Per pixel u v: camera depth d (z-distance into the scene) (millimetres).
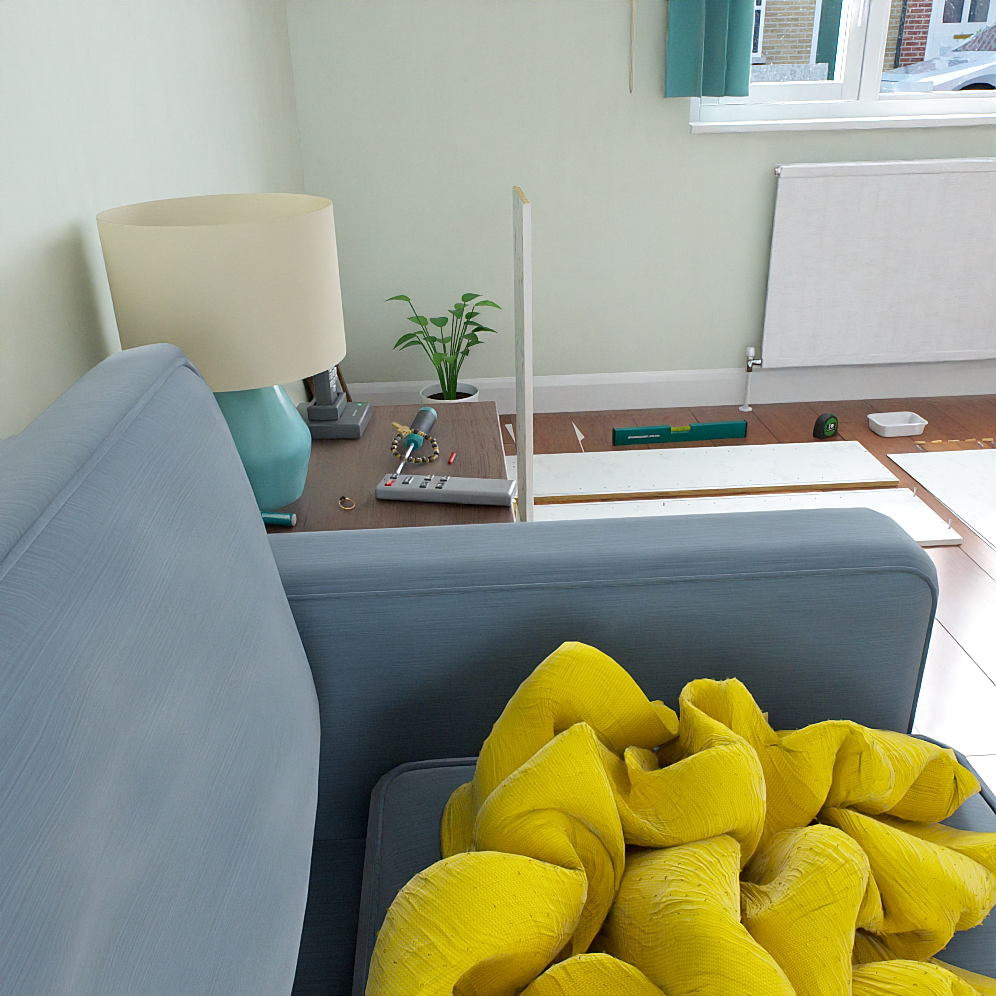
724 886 573
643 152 2729
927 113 2799
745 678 926
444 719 927
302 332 1012
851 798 702
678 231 2829
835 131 2734
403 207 2757
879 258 2813
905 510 2295
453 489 1132
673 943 530
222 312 961
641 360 2992
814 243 2784
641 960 569
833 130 2733
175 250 933
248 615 636
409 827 828
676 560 904
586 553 914
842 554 909
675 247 2849
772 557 907
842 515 975
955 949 695
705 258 2868
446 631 885
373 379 2970
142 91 1285
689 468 2559
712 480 2484
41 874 341
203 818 508
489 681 908
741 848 661
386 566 901
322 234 1011
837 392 3058
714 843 618
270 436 1095
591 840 650
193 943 471
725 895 560
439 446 1312
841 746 732
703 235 2838
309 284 1005
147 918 436
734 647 910
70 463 497
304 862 627
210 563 597
